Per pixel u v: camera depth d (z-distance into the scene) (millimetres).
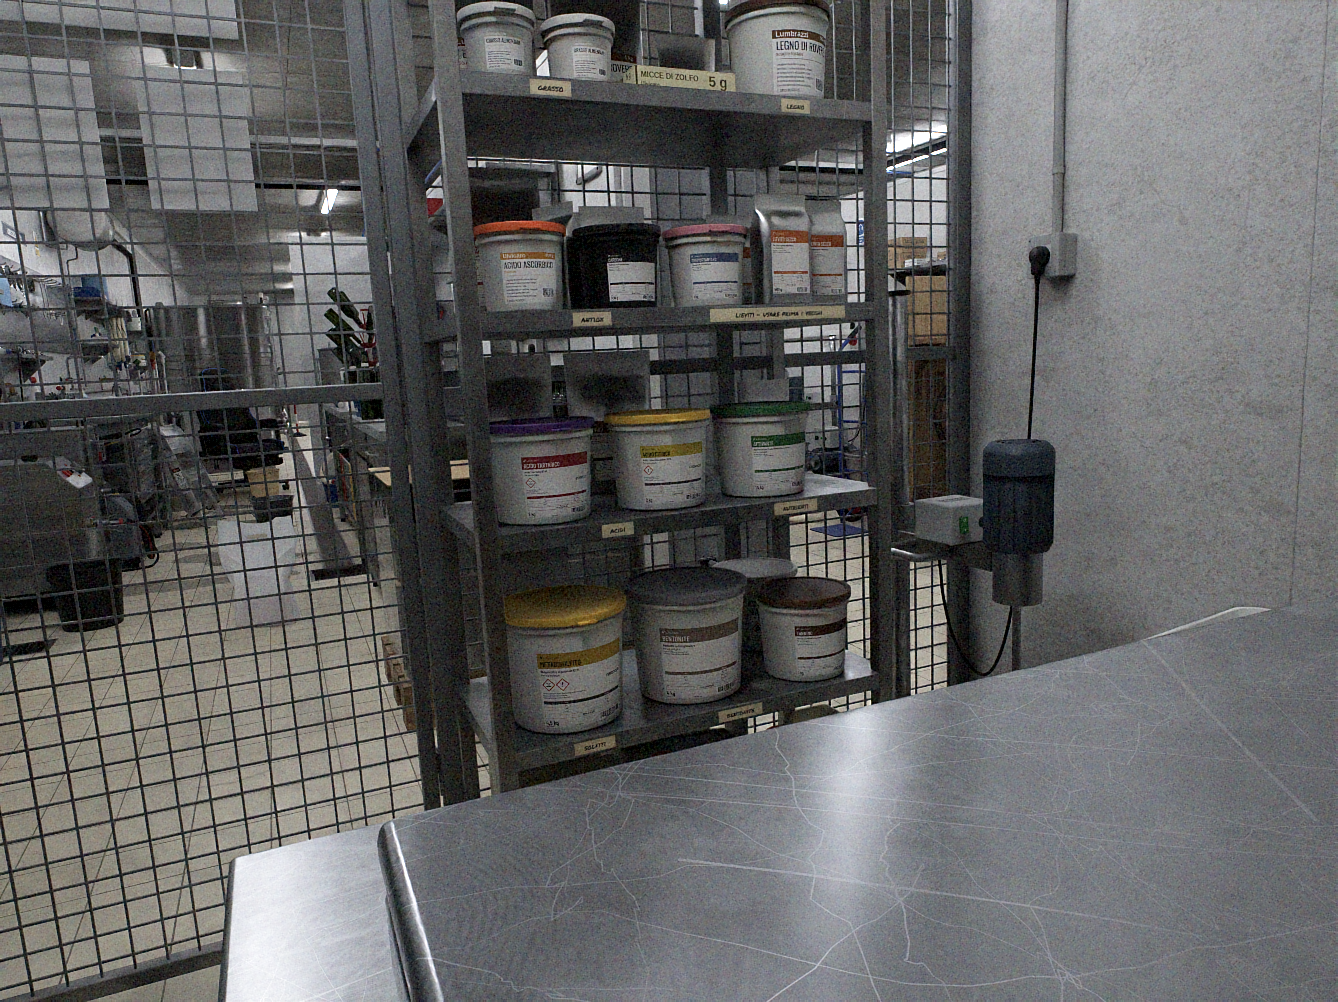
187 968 1600
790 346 7839
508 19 1250
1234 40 1495
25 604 4645
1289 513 1498
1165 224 1644
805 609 1581
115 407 1447
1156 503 1724
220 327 12458
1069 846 171
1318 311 1422
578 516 1408
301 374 21360
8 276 1381
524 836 184
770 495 1541
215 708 3034
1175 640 283
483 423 1291
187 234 11881
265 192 9451
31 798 2433
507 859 176
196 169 1477
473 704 1588
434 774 1737
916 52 5992
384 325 1597
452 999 138
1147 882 158
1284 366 1479
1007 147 1963
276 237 12508
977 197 2060
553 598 1524
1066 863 165
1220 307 1567
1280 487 1507
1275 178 1459
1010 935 146
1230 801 184
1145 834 174
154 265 14463
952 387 2141
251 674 3365
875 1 1462
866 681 1633
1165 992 132
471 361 1273
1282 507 1507
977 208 2064
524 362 1622
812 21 1446
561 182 3349
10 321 5777
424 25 5098
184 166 1470
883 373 1560
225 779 2490
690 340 2968
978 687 252
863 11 1477
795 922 152
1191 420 1640
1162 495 1711
